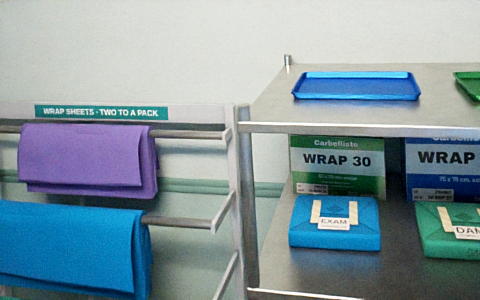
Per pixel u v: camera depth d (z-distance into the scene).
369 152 1.059
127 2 1.337
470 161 1.017
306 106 0.832
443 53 1.166
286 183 1.172
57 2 1.386
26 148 1.269
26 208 1.181
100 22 1.361
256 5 1.257
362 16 1.200
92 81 1.386
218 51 1.292
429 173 1.035
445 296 0.746
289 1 1.237
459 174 1.024
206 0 1.286
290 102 0.862
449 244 0.834
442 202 0.969
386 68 1.110
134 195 1.245
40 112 1.356
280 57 1.256
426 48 1.174
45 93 1.424
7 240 1.171
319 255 0.869
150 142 1.234
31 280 1.194
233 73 1.289
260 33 1.262
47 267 1.144
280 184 1.285
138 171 1.195
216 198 1.336
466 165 1.020
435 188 1.036
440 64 1.125
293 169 1.109
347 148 1.071
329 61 1.229
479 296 0.742
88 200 1.428
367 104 0.826
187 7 1.300
